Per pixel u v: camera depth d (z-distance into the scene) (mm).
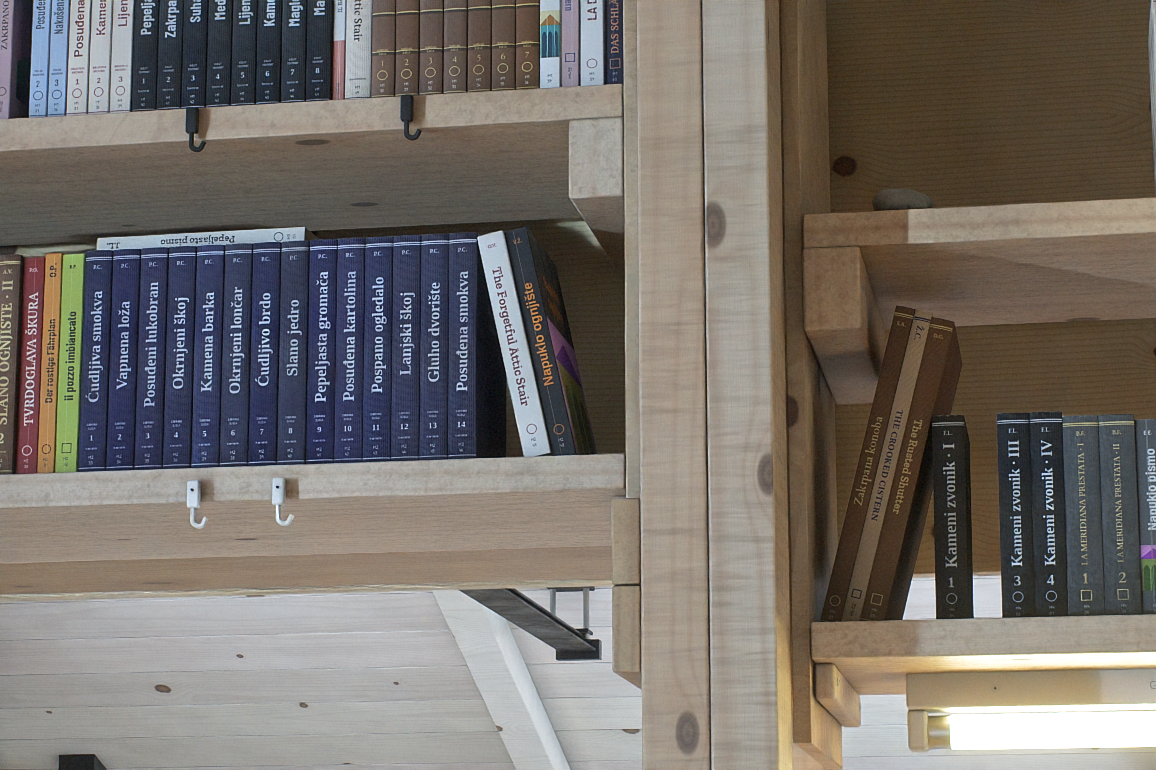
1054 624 2059
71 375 2252
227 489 2196
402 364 2202
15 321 2269
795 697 2096
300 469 2188
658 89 2107
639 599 2031
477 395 2192
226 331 2235
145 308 2251
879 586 2145
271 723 4986
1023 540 2129
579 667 4706
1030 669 2162
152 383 2236
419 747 5044
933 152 2673
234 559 2504
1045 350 2614
